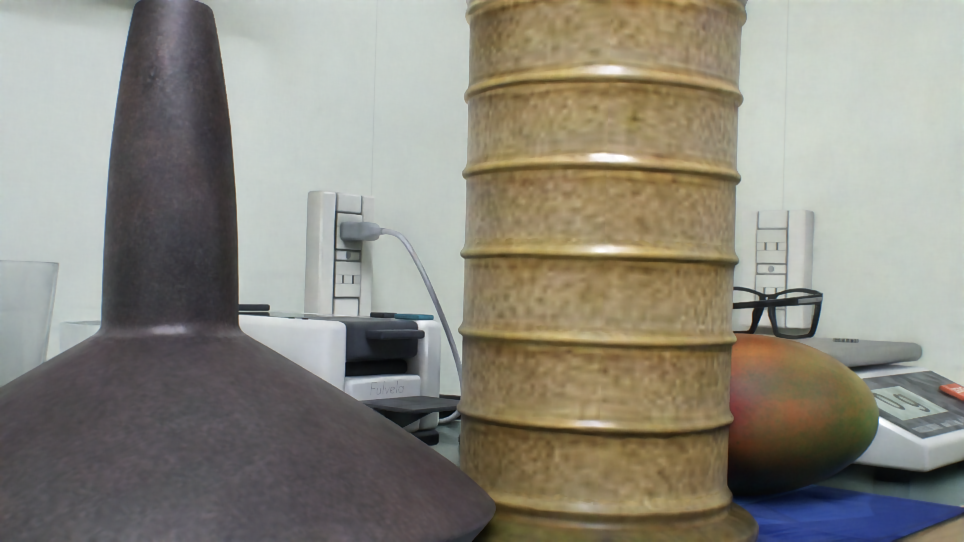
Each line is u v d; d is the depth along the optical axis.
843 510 0.656
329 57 1.098
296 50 1.067
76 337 0.677
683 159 0.531
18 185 0.865
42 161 0.879
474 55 0.574
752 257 1.166
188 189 0.487
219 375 0.458
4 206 0.857
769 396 0.643
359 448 0.451
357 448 0.450
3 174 0.856
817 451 0.646
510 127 0.544
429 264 1.208
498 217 0.549
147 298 0.480
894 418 0.769
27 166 0.870
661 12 0.527
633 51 0.525
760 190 1.188
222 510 0.390
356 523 0.407
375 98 1.145
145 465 0.401
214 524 0.384
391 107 1.162
